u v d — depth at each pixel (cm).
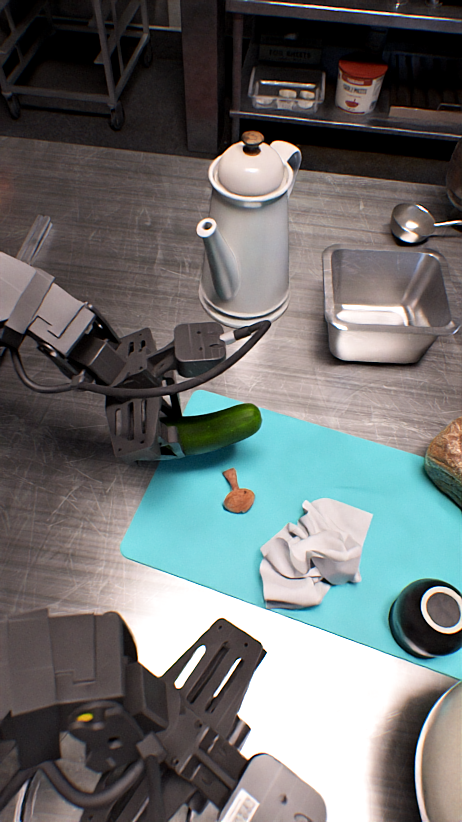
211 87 225.4
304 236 93.1
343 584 61.2
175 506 65.8
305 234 93.3
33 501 66.1
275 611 59.5
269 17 270.6
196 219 94.8
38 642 27.2
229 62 290.6
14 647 26.8
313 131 261.9
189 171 102.1
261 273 74.0
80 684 26.4
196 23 206.4
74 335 45.7
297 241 92.3
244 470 68.6
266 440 71.0
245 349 44.7
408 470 69.1
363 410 74.3
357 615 59.5
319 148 254.5
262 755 29.1
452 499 67.1
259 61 258.0
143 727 31.2
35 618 28.1
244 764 29.8
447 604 53.1
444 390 76.4
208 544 63.3
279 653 57.6
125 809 33.0
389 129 230.1
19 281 43.9
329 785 51.5
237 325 80.9
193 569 61.7
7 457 69.3
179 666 38.1
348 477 68.4
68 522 64.8
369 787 51.5
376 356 76.2
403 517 65.7
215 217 69.8
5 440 70.6
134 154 104.6
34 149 104.7
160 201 97.2
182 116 266.3
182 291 85.5
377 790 51.4
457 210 93.8
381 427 72.9
